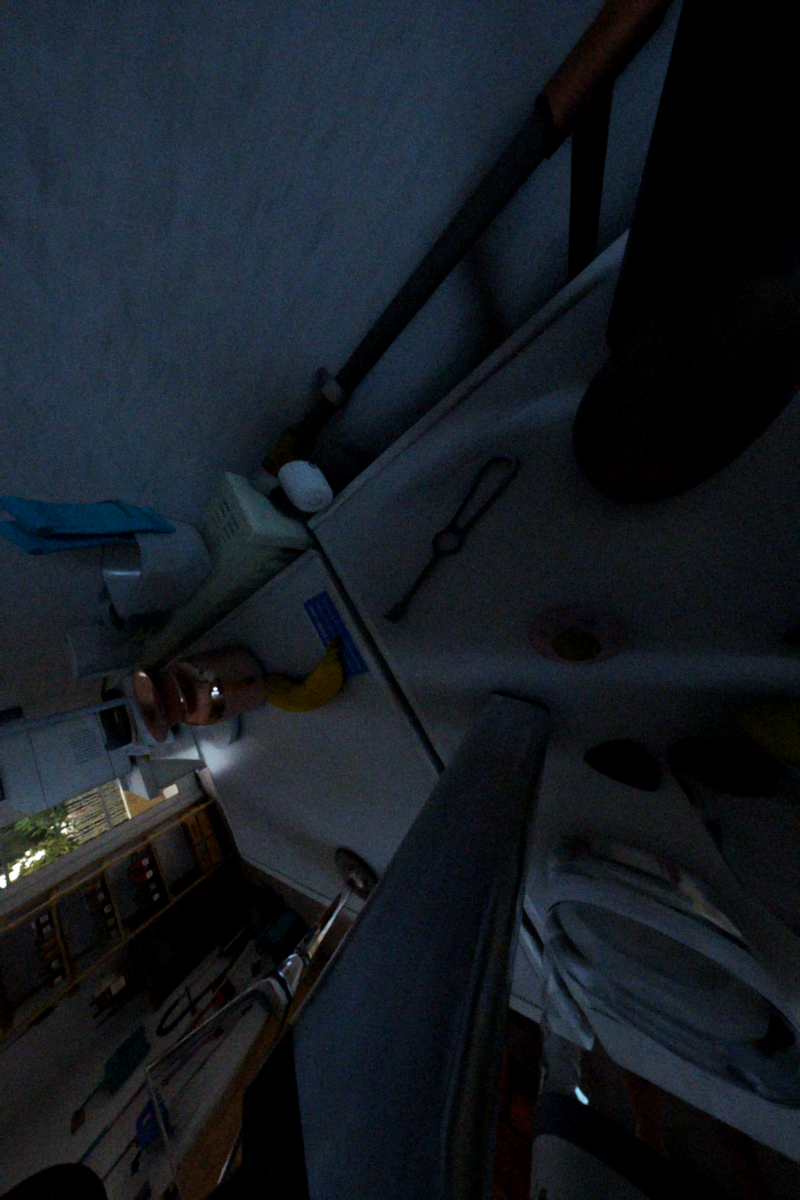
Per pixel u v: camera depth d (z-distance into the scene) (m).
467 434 0.162
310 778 0.323
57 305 0.123
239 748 0.430
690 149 0.063
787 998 0.121
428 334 0.186
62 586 0.332
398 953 0.052
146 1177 1.396
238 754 0.436
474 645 0.180
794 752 0.090
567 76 0.095
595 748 0.147
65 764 0.826
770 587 0.106
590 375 0.127
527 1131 0.987
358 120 0.103
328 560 0.265
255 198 0.112
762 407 0.074
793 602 0.104
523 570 0.156
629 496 0.103
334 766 0.291
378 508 0.207
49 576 0.306
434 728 0.209
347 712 0.265
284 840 0.389
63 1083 1.908
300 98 0.096
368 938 0.054
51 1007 1.967
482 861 0.069
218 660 0.318
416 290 0.139
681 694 0.126
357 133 0.106
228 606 0.392
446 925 0.056
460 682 0.190
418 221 0.134
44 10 0.074
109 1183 1.416
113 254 0.114
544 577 0.150
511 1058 0.827
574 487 0.137
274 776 0.376
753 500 0.105
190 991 2.242
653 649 0.129
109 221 0.107
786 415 0.098
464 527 0.167
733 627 0.113
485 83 0.104
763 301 0.066
